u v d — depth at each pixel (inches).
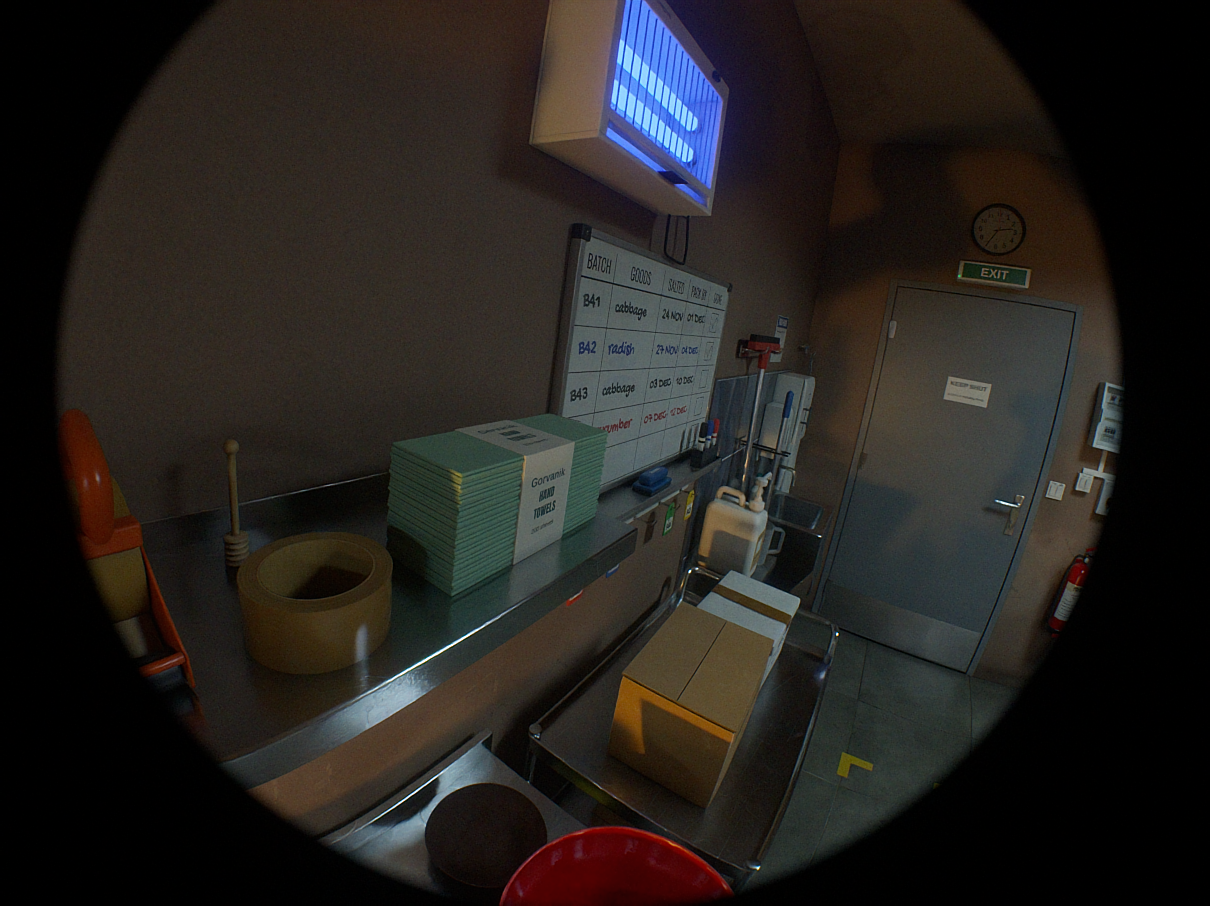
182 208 12.81
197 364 14.13
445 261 21.62
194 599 12.06
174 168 12.32
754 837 26.32
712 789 28.29
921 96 71.94
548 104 23.37
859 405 100.69
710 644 35.84
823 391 104.95
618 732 32.14
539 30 23.03
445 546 14.79
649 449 43.38
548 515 18.62
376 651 11.89
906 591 95.78
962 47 54.74
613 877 20.48
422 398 22.12
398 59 17.44
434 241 20.90
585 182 28.84
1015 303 82.44
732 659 34.31
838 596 104.21
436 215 20.69
